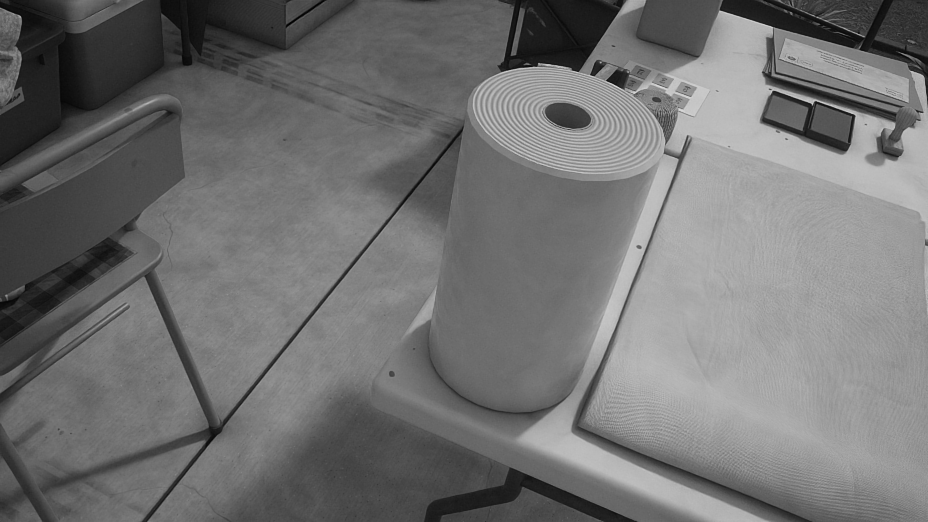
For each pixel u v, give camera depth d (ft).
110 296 4.070
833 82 4.747
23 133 7.016
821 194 3.879
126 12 7.601
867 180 4.087
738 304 3.212
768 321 3.161
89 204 3.399
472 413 2.659
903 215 3.852
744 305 3.213
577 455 2.592
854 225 3.726
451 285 2.492
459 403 2.682
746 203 3.741
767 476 2.528
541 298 2.316
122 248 4.301
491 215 2.204
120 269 4.190
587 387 2.810
